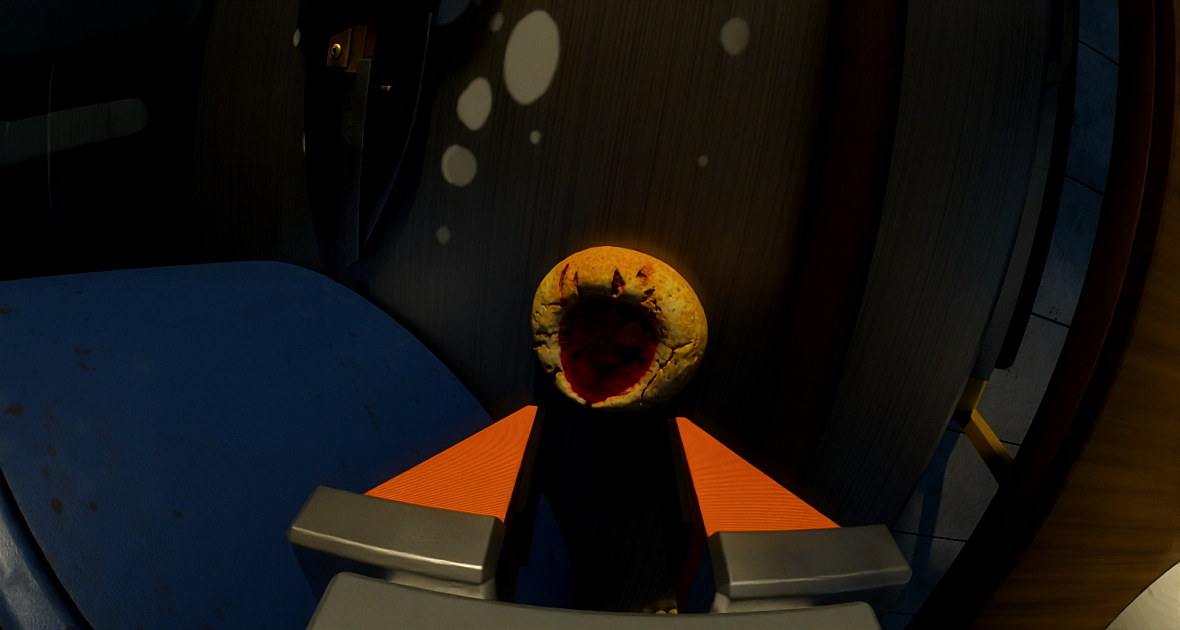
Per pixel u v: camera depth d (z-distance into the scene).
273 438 0.097
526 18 0.141
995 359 0.687
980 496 1.011
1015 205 0.119
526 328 0.175
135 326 0.088
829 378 0.132
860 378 0.150
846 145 0.112
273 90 0.174
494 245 0.169
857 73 0.106
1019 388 0.910
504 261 0.169
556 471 0.192
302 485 0.095
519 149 0.156
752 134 0.137
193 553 0.061
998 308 0.663
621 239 0.157
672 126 0.142
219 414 0.089
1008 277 0.643
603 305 0.150
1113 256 0.142
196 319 0.108
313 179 0.173
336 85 0.156
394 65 0.149
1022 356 0.889
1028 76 0.105
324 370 0.130
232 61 0.175
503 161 0.158
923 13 0.110
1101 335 0.146
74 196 0.209
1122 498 0.141
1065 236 0.782
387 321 0.180
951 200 0.125
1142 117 0.115
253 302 0.134
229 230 0.205
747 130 0.137
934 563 1.102
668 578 0.196
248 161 0.189
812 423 0.137
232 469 0.082
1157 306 0.116
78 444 0.053
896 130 0.124
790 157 0.136
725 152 0.140
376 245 0.182
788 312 0.137
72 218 0.212
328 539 0.051
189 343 0.098
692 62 0.134
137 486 0.059
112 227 0.252
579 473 0.189
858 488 0.161
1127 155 0.129
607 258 0.148
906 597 1.158
